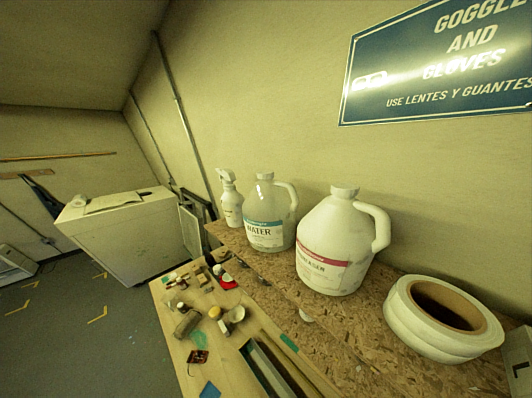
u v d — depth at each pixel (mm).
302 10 298
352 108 311
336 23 273
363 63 271
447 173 262
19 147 1813
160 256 1879
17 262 1956
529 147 201
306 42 317
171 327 802
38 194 1976
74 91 1365
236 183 803
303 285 354
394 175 315
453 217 282
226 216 571
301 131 414
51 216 2167
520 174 214
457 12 192
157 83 923
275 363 659
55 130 1933
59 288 1886
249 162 641
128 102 1680
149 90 1069
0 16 565
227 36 440
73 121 1998
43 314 1599
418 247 345
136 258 1706
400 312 241
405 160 293
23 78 1072
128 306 1644
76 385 1115
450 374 215
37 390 1100
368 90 282
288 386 570
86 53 812
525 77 182
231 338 748
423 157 274
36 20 589
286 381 609
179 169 1469
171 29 601
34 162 1917
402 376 215
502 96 197
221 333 769
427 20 209
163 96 948
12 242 2028
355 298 321
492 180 233
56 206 2060
